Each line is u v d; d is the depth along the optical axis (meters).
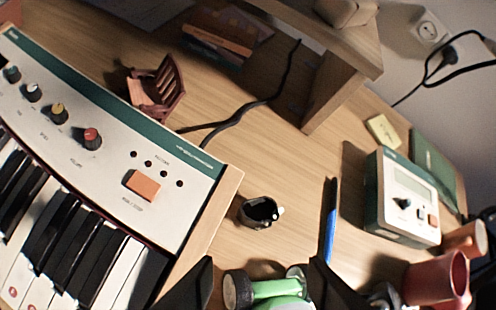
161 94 0.297
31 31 0.282
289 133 0.382
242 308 0.200
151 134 0.226
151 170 0.210
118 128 0.215
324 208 0.341
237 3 0.531
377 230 0.335
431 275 0.281
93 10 0.354
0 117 0.168
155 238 0.185
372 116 0.503
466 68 0.194
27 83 0.190
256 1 0.247
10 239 0.138
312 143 0.391
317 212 0.334
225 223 0.280
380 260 0.335
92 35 0.328
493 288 1.134
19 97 0.180
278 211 0.281
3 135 0.162
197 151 0.237
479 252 0.317
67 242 0.165
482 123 0.487
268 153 0.349
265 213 0.302
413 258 0.364
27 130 0.173
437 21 0.359
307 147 0.383
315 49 0.559
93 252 0.171
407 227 0.323
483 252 0.326
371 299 0.271
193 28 0.346
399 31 0.442
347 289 0.079
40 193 0.171
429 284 0.276
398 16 0.418
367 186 0.357
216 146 0.323
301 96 0.435
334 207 0.333
